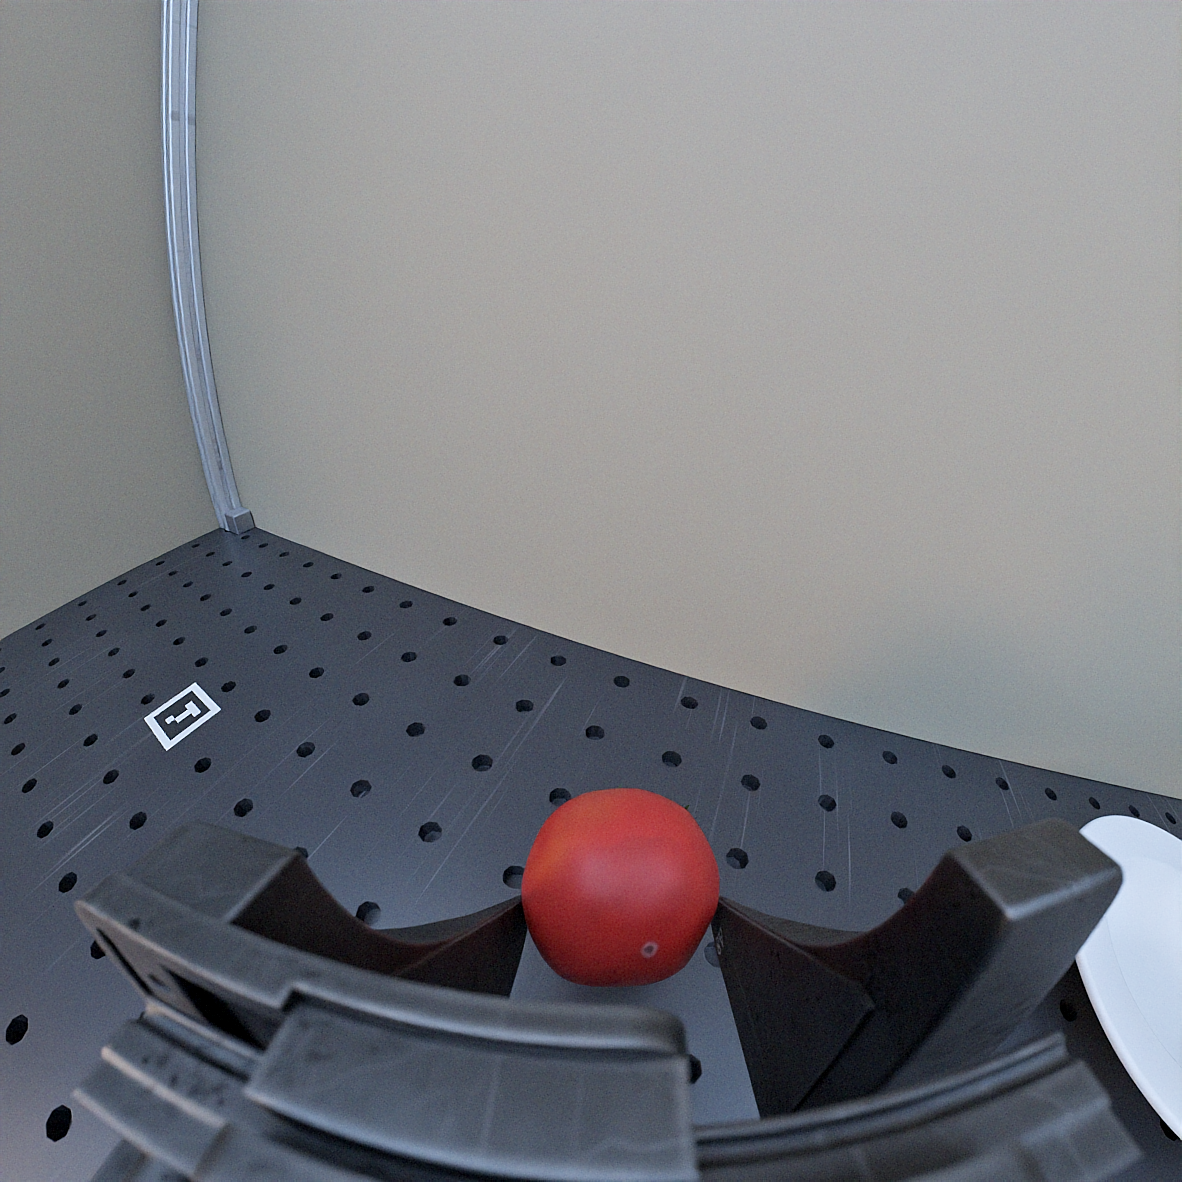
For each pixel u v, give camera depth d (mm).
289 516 426
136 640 267
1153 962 88
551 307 226
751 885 179
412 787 213
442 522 335
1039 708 211
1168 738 167
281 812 183
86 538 299
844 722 277
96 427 282
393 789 210
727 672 299
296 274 274
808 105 126
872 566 225
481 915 87
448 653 314
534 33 140
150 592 327
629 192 179
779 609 261
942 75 94
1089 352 124
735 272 183
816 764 245
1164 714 164
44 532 253
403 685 280
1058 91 74
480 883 173
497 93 165
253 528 470
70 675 216
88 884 112
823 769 242
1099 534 155
